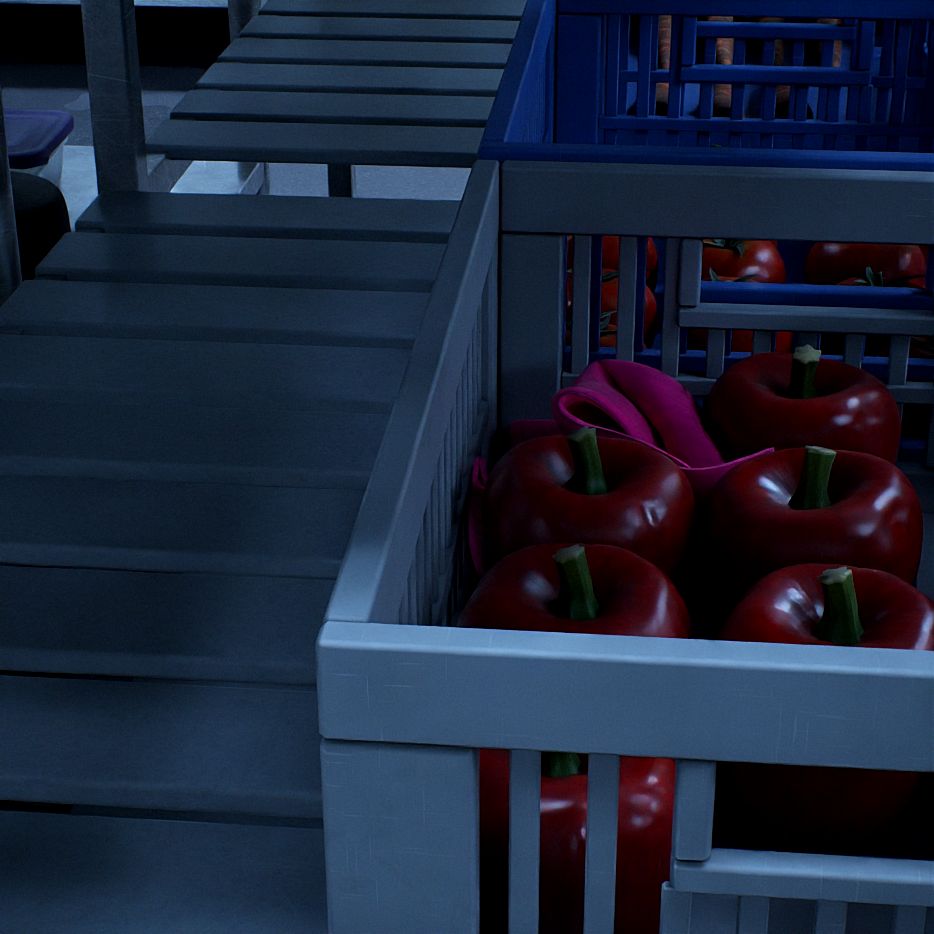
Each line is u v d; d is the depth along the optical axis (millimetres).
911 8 1176
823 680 460
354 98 1544
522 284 838
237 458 950
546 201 820
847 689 461
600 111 1344
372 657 470
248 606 821
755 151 835
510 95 917
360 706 477
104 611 817
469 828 491
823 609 631
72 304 1139
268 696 758
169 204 1305
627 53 1328
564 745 476
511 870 500
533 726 475
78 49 3802
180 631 802
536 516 695
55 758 720
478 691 472
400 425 583
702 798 480
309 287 1182
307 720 742
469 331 714
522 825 493
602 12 1197
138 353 1071
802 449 727
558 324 846
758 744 470
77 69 3663
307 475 941
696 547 751
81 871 660
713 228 818
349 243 1233
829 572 620
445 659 469
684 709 468
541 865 523
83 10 1280
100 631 802
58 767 715
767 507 692
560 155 839
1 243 1361
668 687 466
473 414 797
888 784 610
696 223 818
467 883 499
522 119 944
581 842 524
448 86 1576
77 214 2060
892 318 829
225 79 1598
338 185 2268
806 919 615
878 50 1624
